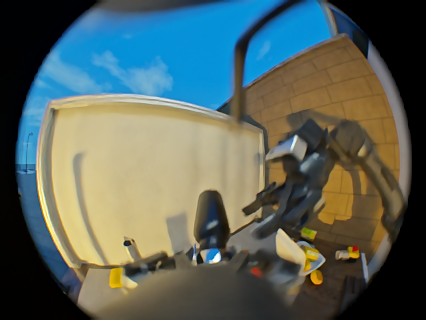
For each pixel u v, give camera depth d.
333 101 0.377
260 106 1.098
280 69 0.732
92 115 0.207
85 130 0.194
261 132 0.778
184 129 0.459
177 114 0.437
